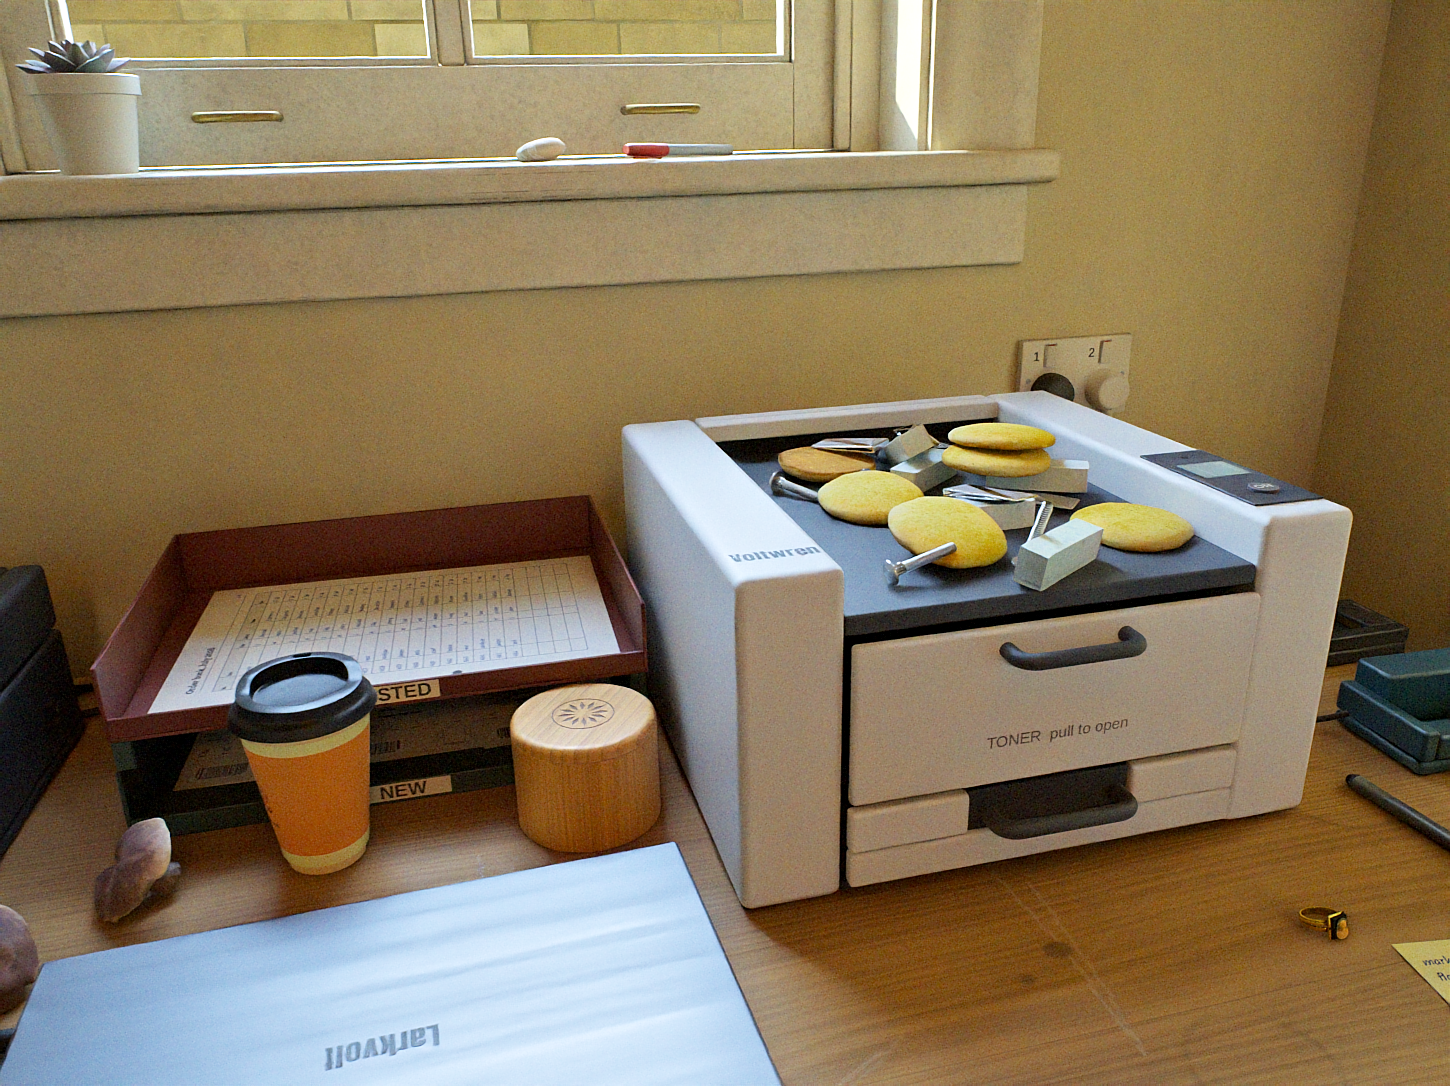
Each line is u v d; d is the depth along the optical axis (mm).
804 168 909
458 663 747
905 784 596
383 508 950
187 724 673
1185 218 1047
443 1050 496
